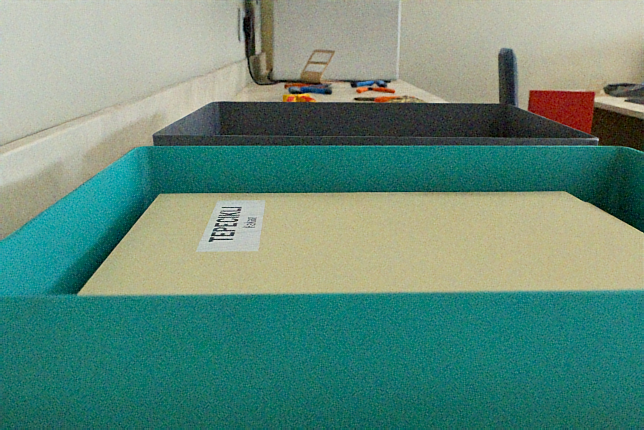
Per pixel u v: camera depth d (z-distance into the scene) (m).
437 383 0.193
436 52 3.703
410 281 0.274
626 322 0.190
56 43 0.460
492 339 0.190
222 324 0.184
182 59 0.930
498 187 0.445
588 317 0.189
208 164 0.433
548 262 0.298
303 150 0.433
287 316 0.185
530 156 0.440
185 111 0.858
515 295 0.186
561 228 0.351
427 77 3.740
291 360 0.189
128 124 0.583
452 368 0.192
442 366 0.192
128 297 0.182
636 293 0.187
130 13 0.654
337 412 0.195
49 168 0.403
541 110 2.836
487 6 3.641
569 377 0.195
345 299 0.184
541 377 0.194
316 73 1.676
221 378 0.190
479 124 0.728
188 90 0.879
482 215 0.376
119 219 0.375
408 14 3.643
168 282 0.271
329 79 1.897
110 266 0.289
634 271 0.287
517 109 0.680
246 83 1.727
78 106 0.505
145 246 0.317
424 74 3.735
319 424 0.196
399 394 0.194
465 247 0.318
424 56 3.707
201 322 0.184
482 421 0.198
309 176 0.437
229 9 1.495
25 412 0.191
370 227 0.351
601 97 3.319
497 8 3.645
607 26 3.686
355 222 0.360
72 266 0.295
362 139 0.475
